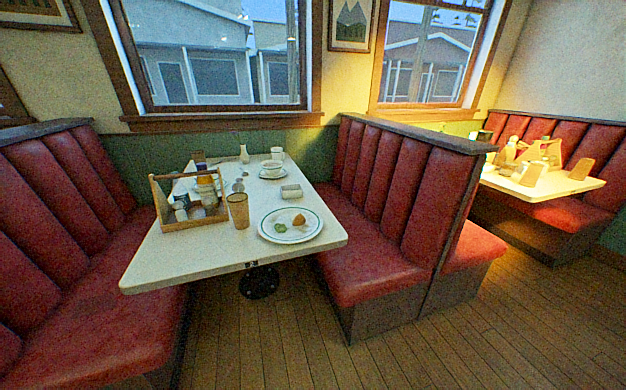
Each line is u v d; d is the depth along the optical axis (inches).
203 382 39.25
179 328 42.96
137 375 28.91
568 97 70.56
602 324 50.31
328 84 65.49
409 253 42.15
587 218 59.03
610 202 61.38
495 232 79.40
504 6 72.56
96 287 35.83
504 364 42.66
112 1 46.75
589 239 65.87
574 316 51.96
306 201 39.99
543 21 73.64
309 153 73.43
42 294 30.64
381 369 41.54
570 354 44.48
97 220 43.88
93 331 29.55
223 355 43.19
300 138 70.05
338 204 62.23
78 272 37.12
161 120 54.21
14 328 28.37
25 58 43.75
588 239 65.56
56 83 46.72
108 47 46.51
